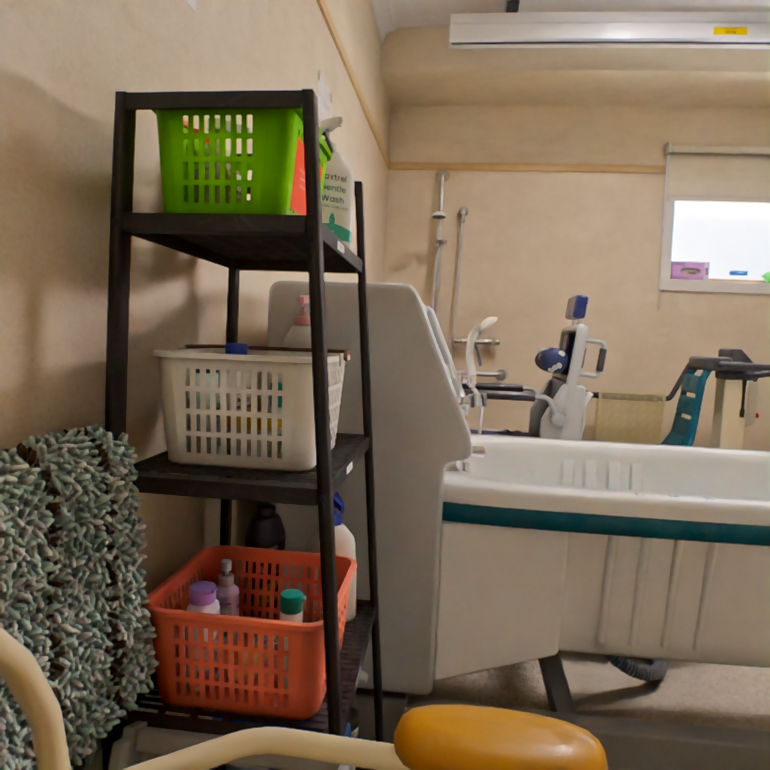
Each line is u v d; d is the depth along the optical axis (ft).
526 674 5.739
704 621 4.359
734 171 10.885
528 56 9.864
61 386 2.408
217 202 2.502
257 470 2.633
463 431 4.130
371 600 3.746
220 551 3.342
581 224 11.381
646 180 11.171
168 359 2.575
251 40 4.245
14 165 2.080
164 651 2.585
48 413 2.337
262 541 3.473
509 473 6.332
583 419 8.673
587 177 11.306
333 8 6.614
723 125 10.922
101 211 2.611
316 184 2.270
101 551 2.210
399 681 4.312
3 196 2.039
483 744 1.566
